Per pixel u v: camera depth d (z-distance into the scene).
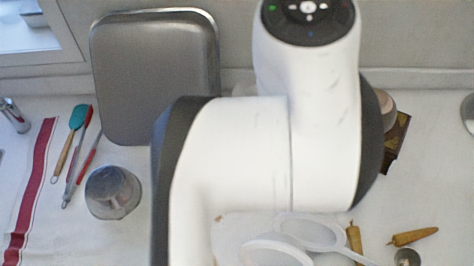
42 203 0.944
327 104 0.261
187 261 0.219
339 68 0.258
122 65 0.880
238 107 0.289
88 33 0.953
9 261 0.856
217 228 0.894
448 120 1.032
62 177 0.983
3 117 1.108
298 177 0.268
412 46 0.973
